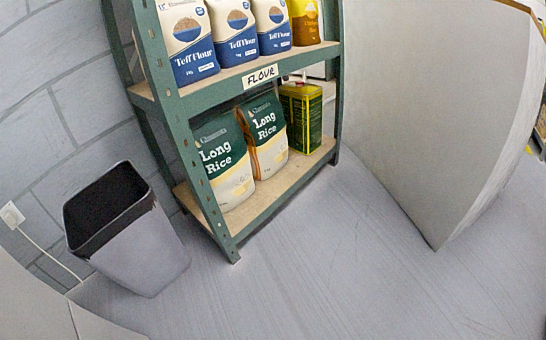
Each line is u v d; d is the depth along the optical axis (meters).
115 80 0.513
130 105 0.570
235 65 0.454
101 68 0.466
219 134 0.567
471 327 0.269
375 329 0.407
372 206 0.750
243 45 0.445
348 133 1.027
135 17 0.228
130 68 0.526
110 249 0.393
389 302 0.458
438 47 0.373
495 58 0.214
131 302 0.544
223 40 0.407
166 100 0.320
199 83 0.385
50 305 0.167
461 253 0.483
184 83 0.382
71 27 0.344
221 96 0.397
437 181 0.506
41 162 0.407
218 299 0.559
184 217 0.842
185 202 0.729
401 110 0.611
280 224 0.761
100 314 0.489
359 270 0.566
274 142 0.709
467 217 0.425
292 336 0.446
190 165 0.403
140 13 0.228
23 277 0.143
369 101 0.781
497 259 0.385
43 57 0.317
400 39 0.499
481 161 0.330
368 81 0.746
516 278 0.273
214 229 0.522
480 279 0.374
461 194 0.411
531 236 0.334
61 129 0.435
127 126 0.596
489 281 0.347
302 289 0.556
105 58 0.462
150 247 0.492
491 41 0.205
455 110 0.388
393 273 0.526
